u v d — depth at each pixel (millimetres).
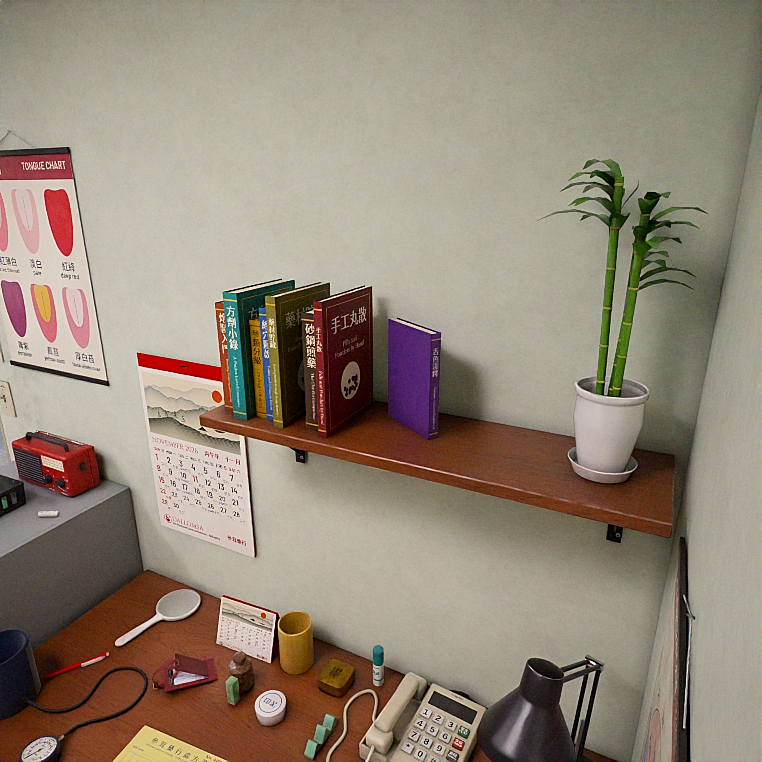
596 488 794
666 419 888
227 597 1389
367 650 1348
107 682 1287
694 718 458
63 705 1229
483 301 969
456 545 1142
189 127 1146
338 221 1052
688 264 813
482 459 880
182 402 1379
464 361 1017
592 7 777
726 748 332
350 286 1081
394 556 1225
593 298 886
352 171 1010
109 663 1338
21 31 1283
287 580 1407
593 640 1061
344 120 989
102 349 1479
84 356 1515
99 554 1536
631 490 789
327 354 917
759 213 548
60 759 1113
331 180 1034
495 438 953
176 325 1327
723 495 492
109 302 1412
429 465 861
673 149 781
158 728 1177
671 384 870
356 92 965
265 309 957
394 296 1044
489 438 953
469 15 850
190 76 1109
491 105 872
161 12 1098
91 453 1560
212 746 1138
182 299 1294
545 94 834
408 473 872
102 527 1532
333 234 1065
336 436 962
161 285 1312
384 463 887
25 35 1281
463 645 1208
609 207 710
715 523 512
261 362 1003
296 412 1023
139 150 1224
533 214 890
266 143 1075
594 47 789
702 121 757
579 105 818
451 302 996
